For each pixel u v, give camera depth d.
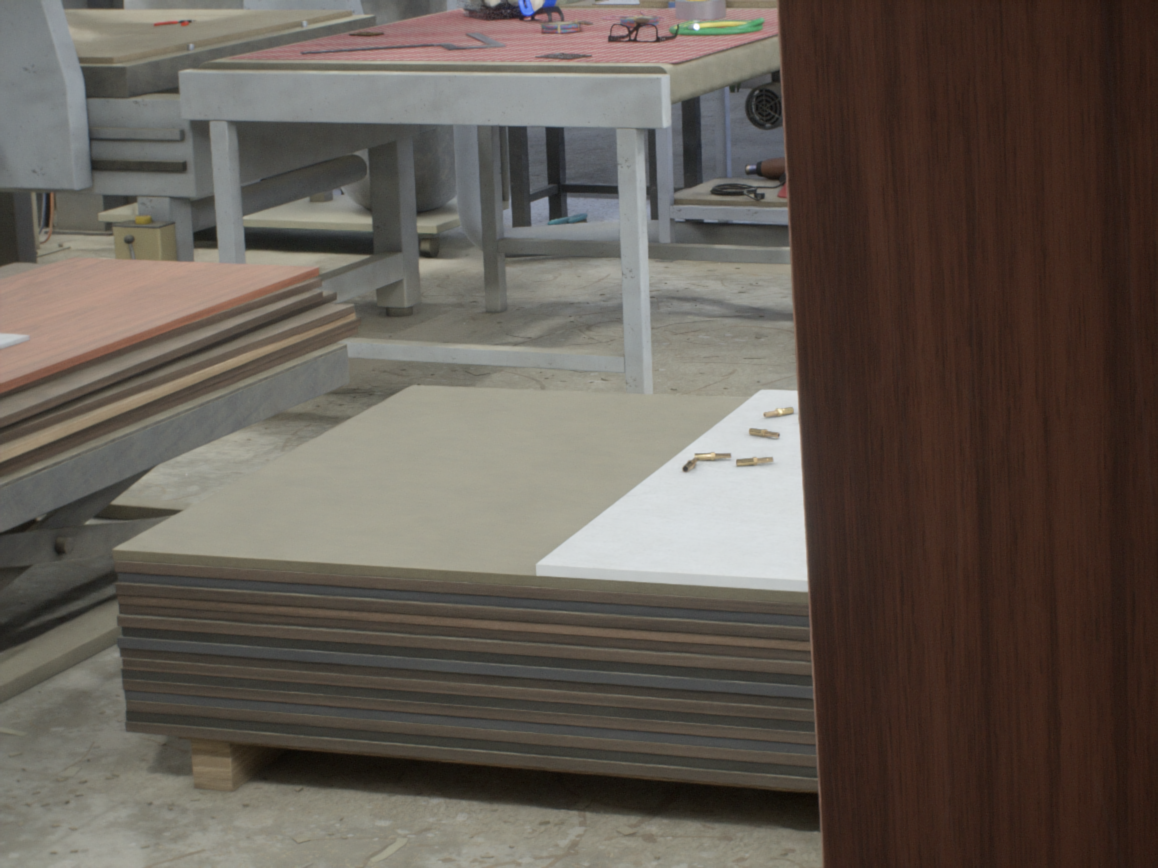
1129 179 0.571
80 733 5.010
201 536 4.673
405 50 7.266
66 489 5.207
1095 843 0.619
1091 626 0.604
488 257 8.578
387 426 5.387
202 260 9.719
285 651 4.548
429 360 7.064
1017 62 0.574
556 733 4.430
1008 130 0.579
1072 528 0.599
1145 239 0.574
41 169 7.376
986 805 0.627
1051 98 0.573
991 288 0.590
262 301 5.962
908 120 0.587
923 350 0.601
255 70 7.127
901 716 0.629
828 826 0.645
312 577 4.504
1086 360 0.587
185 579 4.587
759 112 7.862
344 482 4.984
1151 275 0.576
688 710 4.339
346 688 4.532
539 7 8.152
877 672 0.628
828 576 0.626
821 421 0.615
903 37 0.582
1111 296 0.580
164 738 4.967
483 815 4.547
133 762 4.853
